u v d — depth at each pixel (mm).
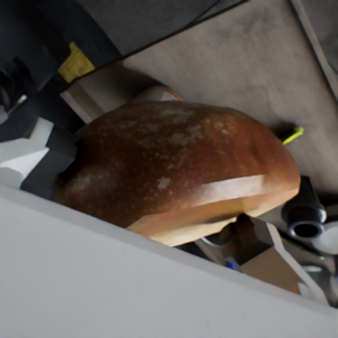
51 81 641
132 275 83
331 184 585
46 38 546
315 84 482
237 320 92
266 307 102
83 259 78
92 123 138
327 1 1177
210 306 90
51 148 114
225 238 162
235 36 457
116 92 533
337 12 1193
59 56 552
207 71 492
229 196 123
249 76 488
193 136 122
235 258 154
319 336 106
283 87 491
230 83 499
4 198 78
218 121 131
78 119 646
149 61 495
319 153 550
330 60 1295
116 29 1334
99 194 118
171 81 509
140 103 147
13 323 61
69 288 72
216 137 127
